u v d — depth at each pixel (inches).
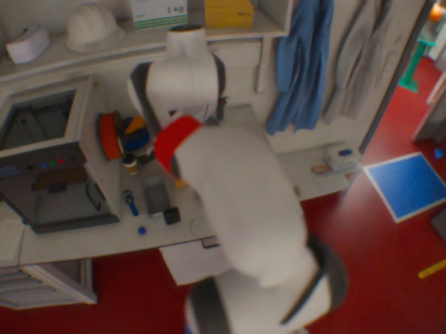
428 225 80.44
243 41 49.77
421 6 52.11
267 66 55.84
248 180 11.28
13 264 36.86
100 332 59.37
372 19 48.56
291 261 10.75
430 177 94.92
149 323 62.27
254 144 12.80
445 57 156.22
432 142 109.42
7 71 31.84
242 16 37.13
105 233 42.20
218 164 12.21
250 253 10.12
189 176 13.67
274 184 11.33
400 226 80.89
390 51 61.28
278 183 11.49
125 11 40.61
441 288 65.58
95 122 37.95
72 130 31.15
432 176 95.27
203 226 43.77
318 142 83.34
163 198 46.98
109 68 45.88
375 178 94.70
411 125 117.00
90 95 36.90
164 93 17.78
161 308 65.24
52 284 50.38
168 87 17.72
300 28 48.66
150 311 64.49
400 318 60.93
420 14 53.26
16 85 41.92
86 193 33.55
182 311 64.99
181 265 55.17
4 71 31.91
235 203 10.95
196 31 19.04
